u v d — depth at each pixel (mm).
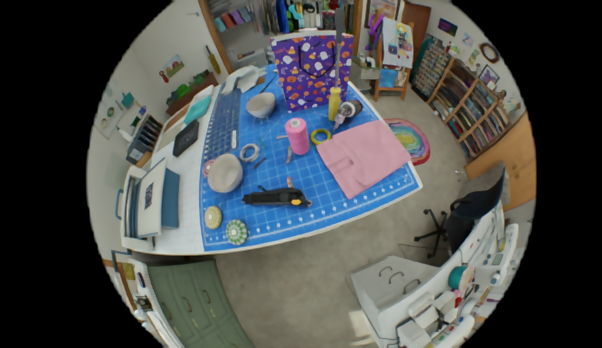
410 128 1477
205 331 300
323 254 1034
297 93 335
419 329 141
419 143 1383
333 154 324
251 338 627
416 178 296
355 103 315
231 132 386
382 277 631
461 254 300
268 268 1000
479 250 252
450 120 1425
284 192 272
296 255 1042
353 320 742
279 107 410
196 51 689
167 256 691
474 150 1036
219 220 271
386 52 1059
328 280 941
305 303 859
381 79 1435
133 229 173
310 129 363
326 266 992
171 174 297
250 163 335
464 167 1191
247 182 315
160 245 245
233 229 256
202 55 792
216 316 534
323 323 754
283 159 332
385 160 305
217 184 295
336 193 294
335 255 1024
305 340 656
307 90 335
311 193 297
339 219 273
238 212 288
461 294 193
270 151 344
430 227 1012
